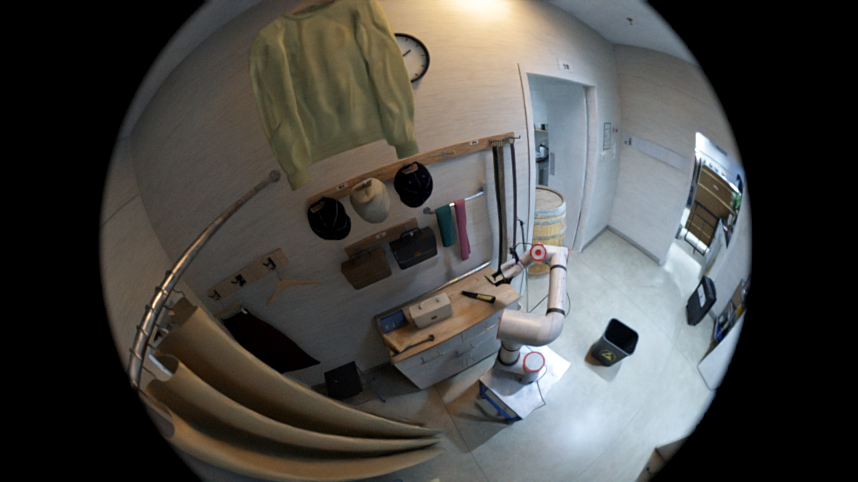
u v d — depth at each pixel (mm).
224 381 166
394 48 452
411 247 1038
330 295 1146
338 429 410
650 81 666
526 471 685
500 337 624
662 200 1302
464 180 1112
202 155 481
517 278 1850
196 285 699
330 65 413
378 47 433
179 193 467
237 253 784
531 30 695
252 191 486
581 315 1635
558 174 2093
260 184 554
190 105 303
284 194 782
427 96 807
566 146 1780
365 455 484
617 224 2221
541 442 858
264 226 802
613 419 686
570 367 1285
